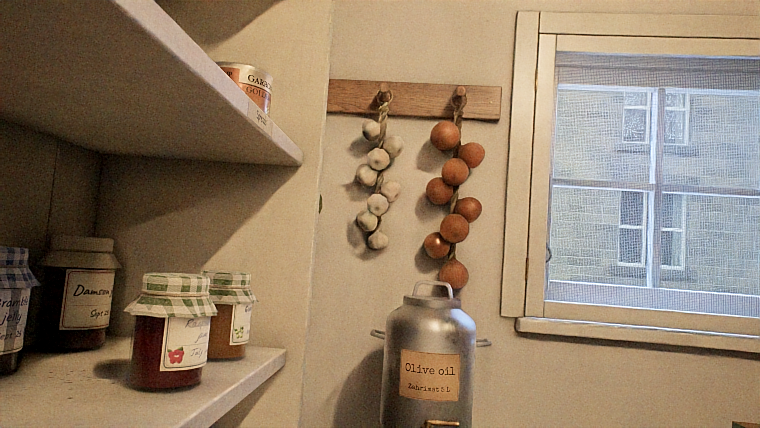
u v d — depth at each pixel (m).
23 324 0.497
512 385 1.197
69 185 0.690
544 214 1.213
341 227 1.251
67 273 0.603
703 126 1.219
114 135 0.611
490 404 1.196
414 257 1.234
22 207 0.612
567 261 1.212
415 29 1.280
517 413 1.191
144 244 0.739
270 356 0.653
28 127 0.603
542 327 1.175
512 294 1.202
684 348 1.182
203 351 0.487
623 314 1.184
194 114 0.487
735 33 1.221
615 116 1.233
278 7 0.757
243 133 0.550
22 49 0.353
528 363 1.199
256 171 0.739
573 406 1.186
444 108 1.240
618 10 1.254
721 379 1.172
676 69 1.233
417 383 0.915
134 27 0.302
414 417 0.911
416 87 1.248
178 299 0.469
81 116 0.529
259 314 0.721
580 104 1.241
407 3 1.287
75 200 0.703
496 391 1.198
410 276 1.231
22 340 0.500
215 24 0.760
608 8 1.256
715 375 1.174
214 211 0.737
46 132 0.624
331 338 1.230
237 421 0.711
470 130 1.252
